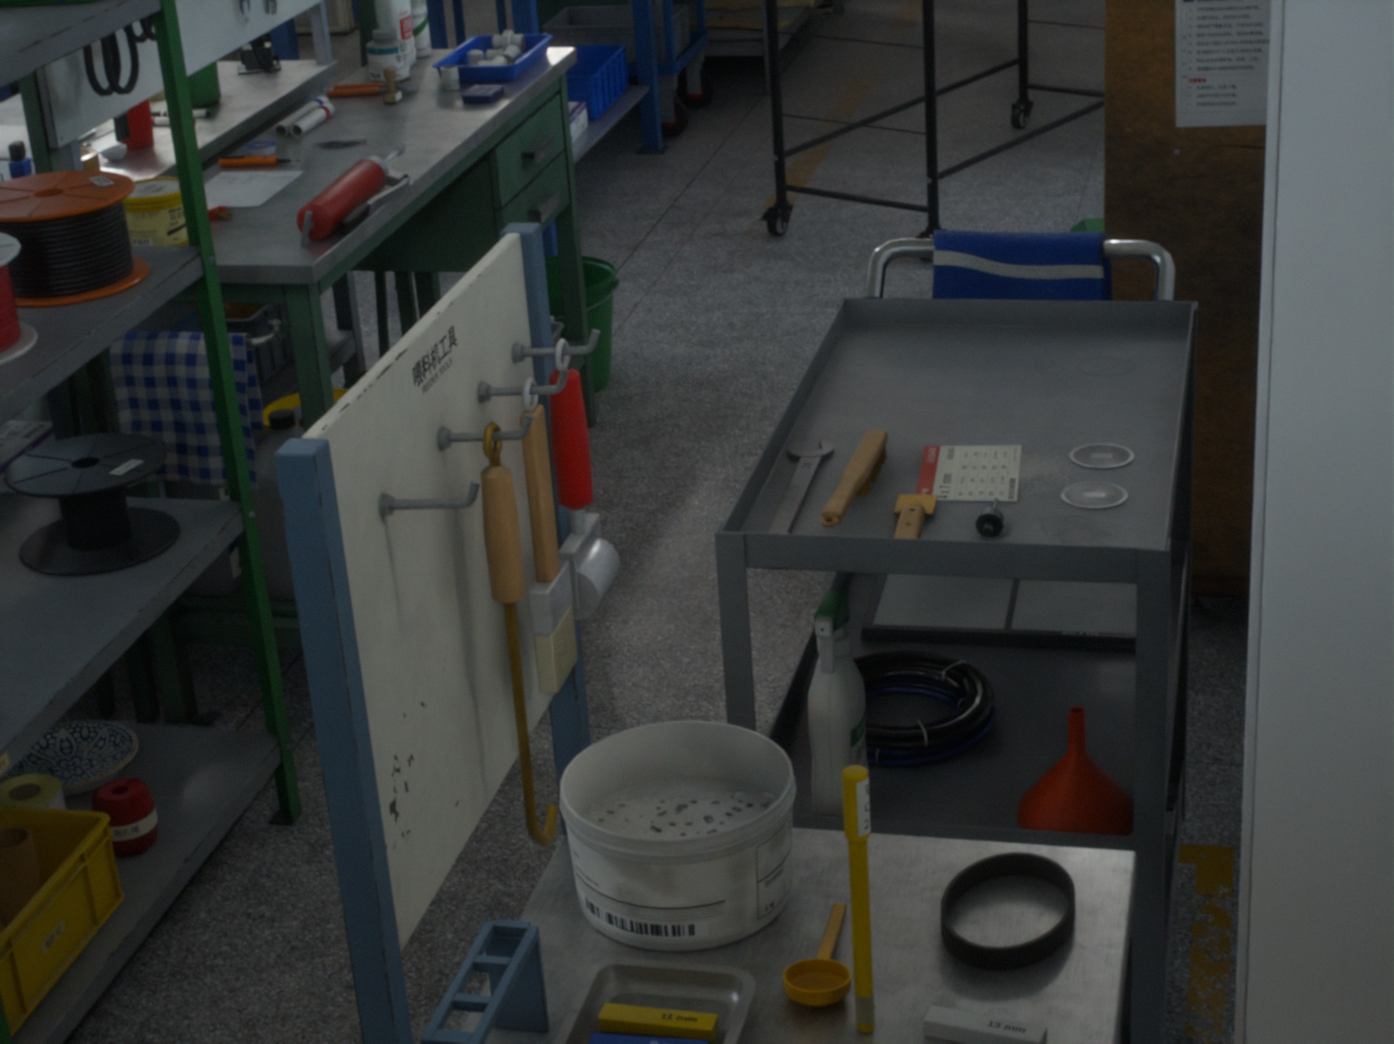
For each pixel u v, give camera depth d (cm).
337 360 492.1
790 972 158.3
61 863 303.7
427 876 145.2
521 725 151.5
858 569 224.2
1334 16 103.0
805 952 162.6
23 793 321.9
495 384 154.8
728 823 168.3
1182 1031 286.3
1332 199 106.3
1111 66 346.5
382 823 135.1
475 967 150.0
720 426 482.9
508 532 145.4
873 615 281.6
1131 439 249.7
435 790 146.1
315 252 341.1
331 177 379.8
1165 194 352.6
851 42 809.2
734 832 160.1
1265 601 115.3
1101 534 227.9
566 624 158.4
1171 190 352.1
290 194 371.7
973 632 275.9
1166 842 286.4
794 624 396.2
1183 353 272.8
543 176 448.5
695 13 784.5
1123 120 349.4
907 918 165.6
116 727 342.2
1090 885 167.9
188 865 312.8
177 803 326.3
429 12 688.0
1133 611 278.3
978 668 271.5
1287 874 121.4
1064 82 735.8
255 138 407.5
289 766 343.8
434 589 144.6
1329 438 111.0
